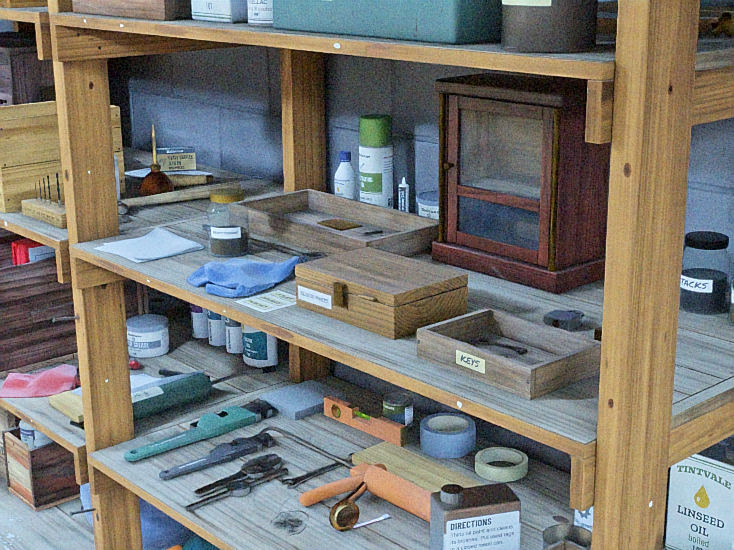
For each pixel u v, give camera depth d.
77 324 2.196
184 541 2.718
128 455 2.190
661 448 1.301
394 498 1.985
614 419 1.252
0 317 2.592
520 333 1.562
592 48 1.255
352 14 1.464
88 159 2.109
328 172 2.508
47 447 2.870
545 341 1.530
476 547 1.643
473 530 1.634
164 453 2.232
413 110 2.268
